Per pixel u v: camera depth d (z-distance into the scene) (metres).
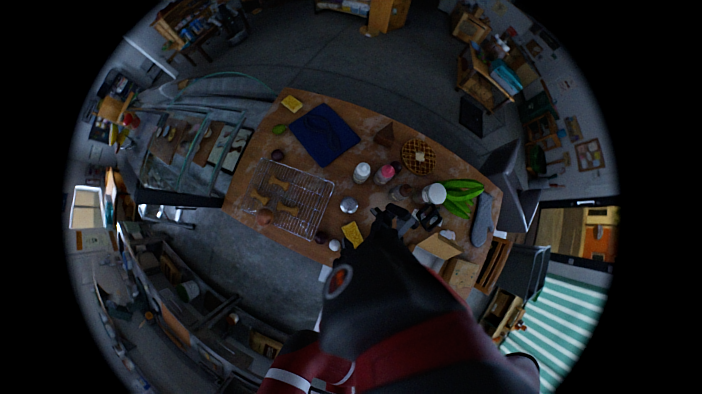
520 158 1.520
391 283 0.065
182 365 0.508
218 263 1.572
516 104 1.530
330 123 0.650
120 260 0.700
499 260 0.788
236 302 1.413
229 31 1.631
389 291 0.061
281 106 0.670
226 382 0.503
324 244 0.656
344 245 0.259
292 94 0.670
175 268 1.312
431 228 0.625
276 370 0.216
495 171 0.916
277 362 0.242
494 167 0.966
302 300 1.549
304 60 1.599
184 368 0.494
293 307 1.549
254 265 1.563
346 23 1.610
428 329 0.053
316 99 0.667
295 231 0.659
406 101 1.565
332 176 0.660
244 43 1.643
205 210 1.585
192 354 0.659
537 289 0.665
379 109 1.568
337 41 1.600
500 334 1.027
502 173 0.833
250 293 1.559
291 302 1.550
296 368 0.233
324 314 0.074
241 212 0.664
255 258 1.564
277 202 0.622
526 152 1.510
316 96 0.668
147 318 0.488
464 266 0.574
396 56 1.579
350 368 0.292
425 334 0.051
